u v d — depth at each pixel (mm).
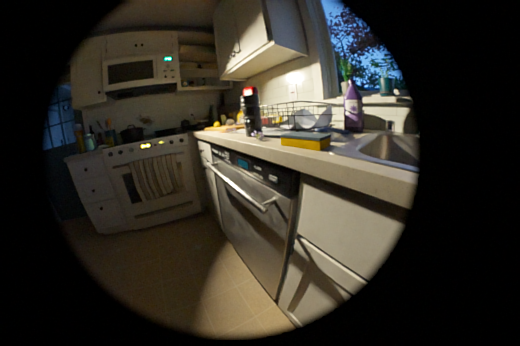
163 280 707
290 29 629
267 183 403
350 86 441
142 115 1523
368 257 154
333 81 702
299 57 786
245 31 736
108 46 935
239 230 708
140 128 1341
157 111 1597
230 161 617
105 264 740
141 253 922
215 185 944
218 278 742
